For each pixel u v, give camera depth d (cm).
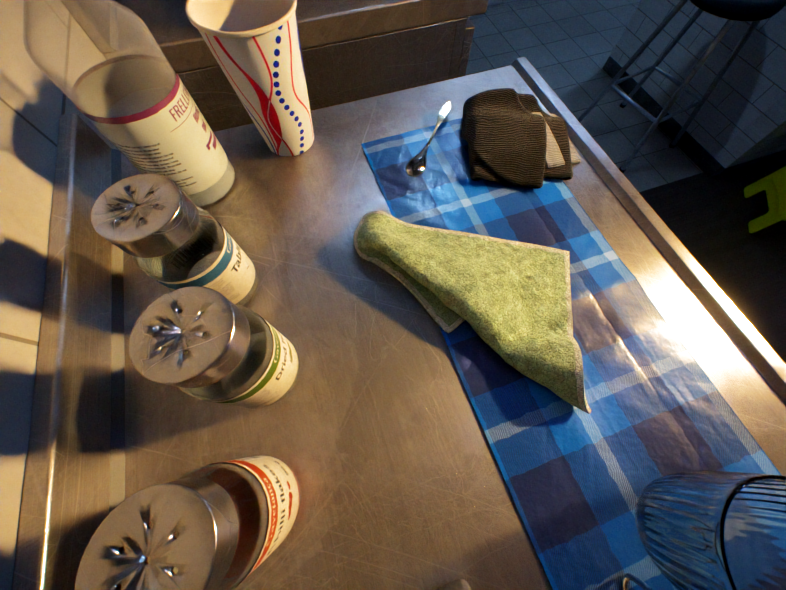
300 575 21.8
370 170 36.8
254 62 27.0
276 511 18.4
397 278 30.4
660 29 126.0
